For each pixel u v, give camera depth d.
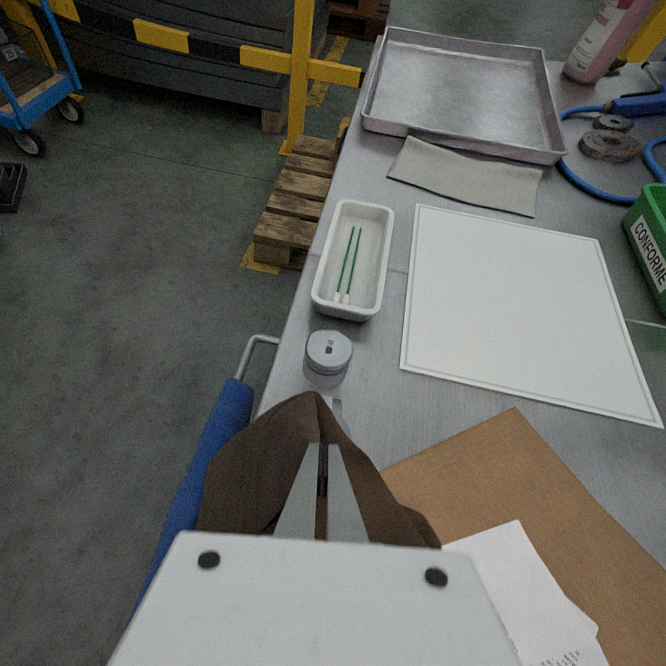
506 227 0.629
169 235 1.850
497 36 3.730
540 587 0.342
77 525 1.141
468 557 0.130
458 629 0.106
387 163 0.710
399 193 0.661
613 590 0.349
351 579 0.119
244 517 0.314
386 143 0.749
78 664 0.991
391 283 0.541
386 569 0.124
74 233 1.800
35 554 1.098
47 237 1.770
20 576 1.072
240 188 2.103
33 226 1.801
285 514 0.169
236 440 0.379
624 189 0.727
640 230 0.616
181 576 0.117
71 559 1.096
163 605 0.108
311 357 0.413
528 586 0.342
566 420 0.444
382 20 3.326
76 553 1.104
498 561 0.350
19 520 1.139
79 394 1.364
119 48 2.276
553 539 0.367
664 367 0.500
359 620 0.107
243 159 2.258
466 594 0.117
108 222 1.861
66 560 1.094
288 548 0.130
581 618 0.335
